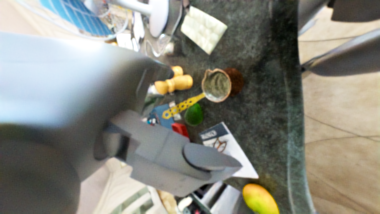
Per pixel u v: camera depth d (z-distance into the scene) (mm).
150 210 1062
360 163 498
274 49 117
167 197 1499
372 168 488
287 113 130
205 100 283
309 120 559
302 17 183
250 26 130
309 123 563
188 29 229
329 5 163
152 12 288
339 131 493
